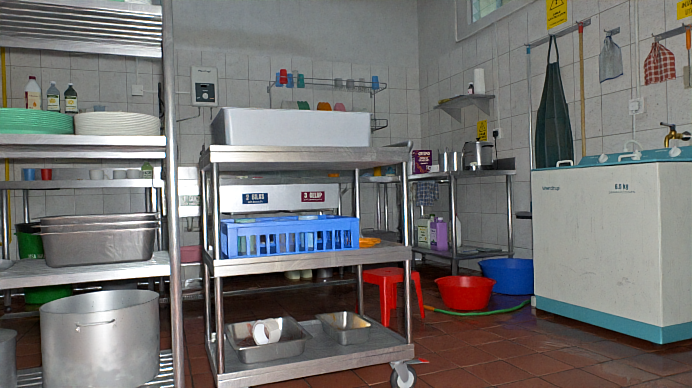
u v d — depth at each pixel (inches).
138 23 55.56
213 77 162.01
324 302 121.55
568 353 78.93
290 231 60.42
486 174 138.75
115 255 53.54
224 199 142.89
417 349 83.12
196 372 75.25
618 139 110.80
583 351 79.67
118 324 52.17
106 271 49.40
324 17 180.29
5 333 53.87
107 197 153.09
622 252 85.01
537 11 133.21
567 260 96.71
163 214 136.63
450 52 173.63
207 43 164.63
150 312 55.84
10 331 55.38
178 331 51.71
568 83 123.86
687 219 81.16
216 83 162.41
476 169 138.14
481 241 159.97
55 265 51.54
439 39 180.13
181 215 140.25
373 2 187.78
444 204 180.36
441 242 150.30
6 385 51.94
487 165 143.40
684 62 96.33
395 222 190.93
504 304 113.91
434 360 77.46
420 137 195.29
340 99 182.53
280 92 173.97
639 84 104.95
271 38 172.83
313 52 178.64
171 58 51.62
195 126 163.07
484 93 151.84
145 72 157.37
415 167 159.22
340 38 182.63
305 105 167.13
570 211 95.62
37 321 110.96
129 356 53.00
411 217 167.05
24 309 123.76
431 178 158.80
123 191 154.81
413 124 194.12
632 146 107.56
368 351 61.71
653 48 99.75
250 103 169.96
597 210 89.65
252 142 58.48
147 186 134.79
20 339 96.60
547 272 101.88
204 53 164.26
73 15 52.65
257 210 146.50
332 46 181.42
